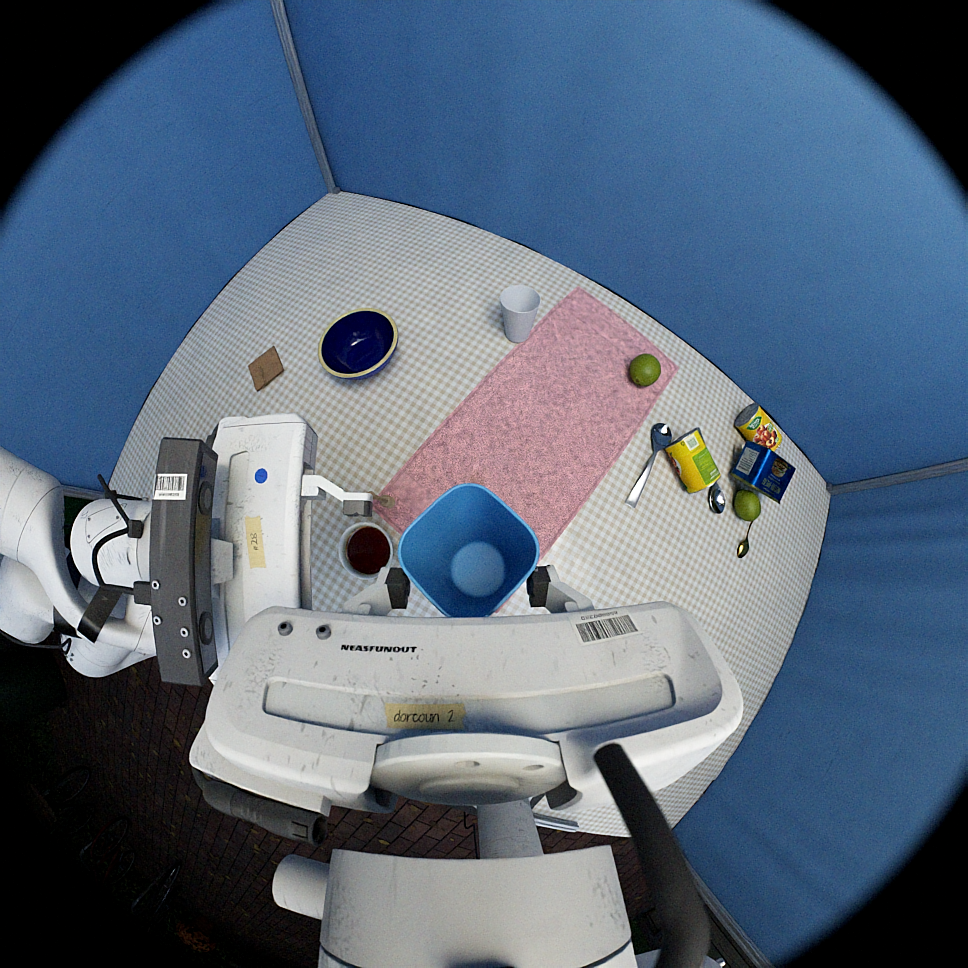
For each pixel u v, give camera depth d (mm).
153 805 762
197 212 342
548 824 427
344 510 190
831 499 599
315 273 572
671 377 590
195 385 515
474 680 94
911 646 206
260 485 170
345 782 57
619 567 530
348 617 117
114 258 231
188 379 516
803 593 556
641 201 377
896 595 294
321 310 559
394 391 544
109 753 773
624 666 96
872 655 294
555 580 158
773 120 115
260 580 161
